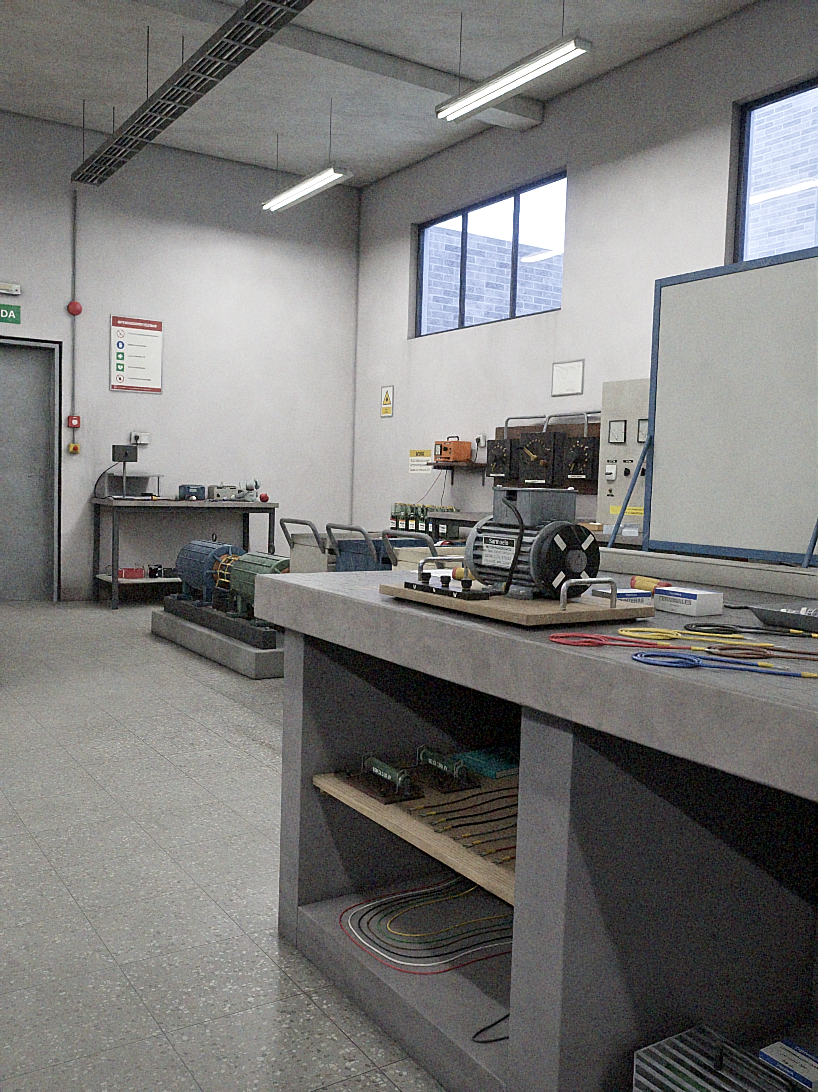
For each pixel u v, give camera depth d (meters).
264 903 2.447
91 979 2.055
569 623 1.585
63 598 7.930
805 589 2.087
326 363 9.078
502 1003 1.824
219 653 5.505
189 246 8.289
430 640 1.619
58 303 7.747
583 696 1.310
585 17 5.662
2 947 2.181
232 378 8.587
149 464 8.241
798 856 1.758
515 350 7.236
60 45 6.255
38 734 3.938
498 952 2.022
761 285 2.480
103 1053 1.796
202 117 7.441
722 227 5.638
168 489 8.347
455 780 2.180
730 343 2.563
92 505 8.009
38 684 4.851
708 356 2.624
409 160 8.290
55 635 6.298
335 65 6.098
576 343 6.681
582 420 6.640
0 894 2.451
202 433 8.475
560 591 1.643
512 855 1.767
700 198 5.770
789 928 1.759
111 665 5.383
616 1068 1.537
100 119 7.551
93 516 8.020
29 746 3.764
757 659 1.301
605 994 1.511
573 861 1.452
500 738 2.498
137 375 8.124
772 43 5.342
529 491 1.667
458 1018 1.769
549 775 1.476
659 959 1.573
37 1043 1.820
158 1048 1.817
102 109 7.341
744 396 2.527
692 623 1.602
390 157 8.228
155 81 6.784
